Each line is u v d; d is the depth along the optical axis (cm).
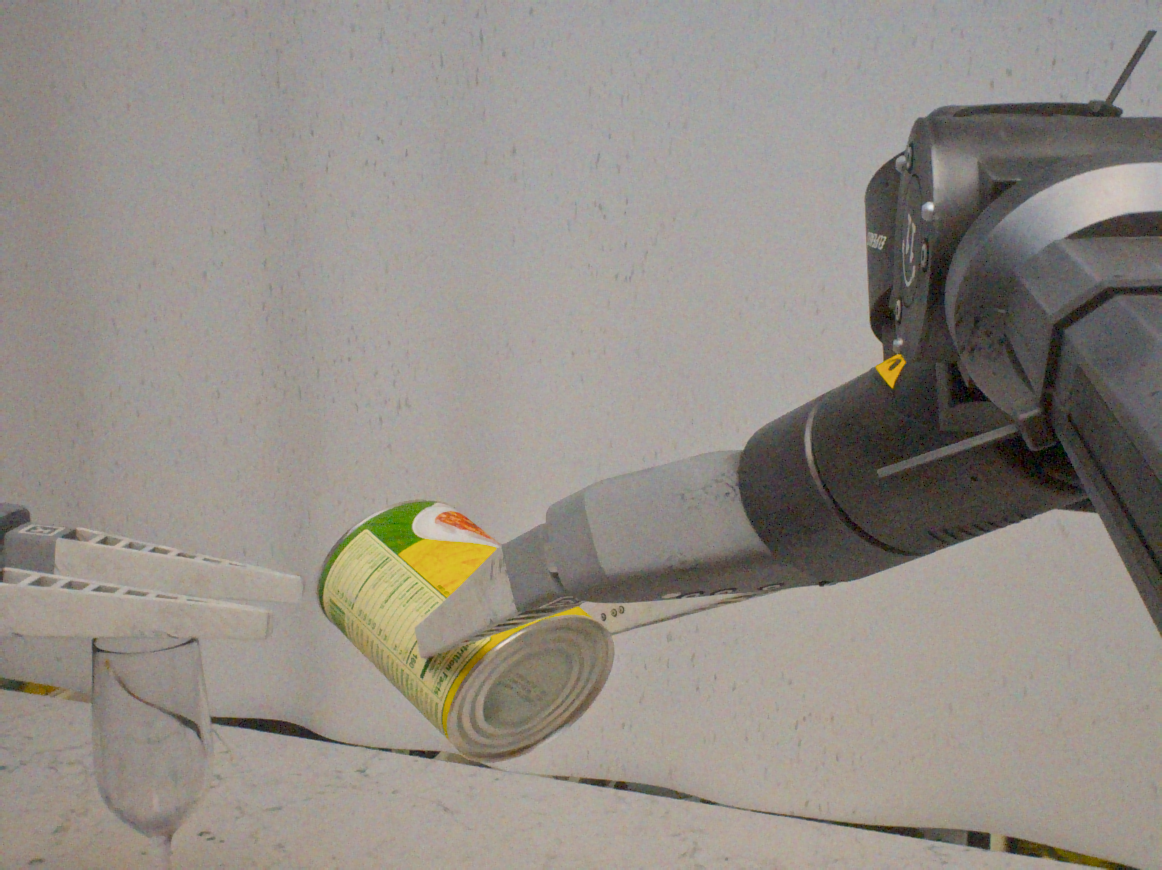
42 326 105.6
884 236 34.9
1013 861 85.2
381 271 93.7
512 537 93.8
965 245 23.0
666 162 85.6
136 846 86.7
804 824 90.0
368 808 92.0
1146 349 16.1
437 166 91.1
